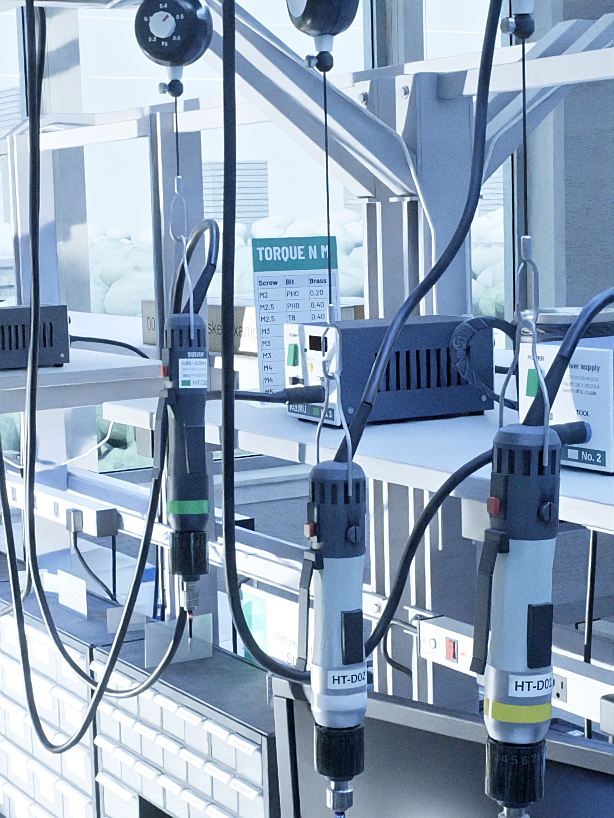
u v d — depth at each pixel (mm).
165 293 2459
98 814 2441
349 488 1078
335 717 1097
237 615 1135
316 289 1650
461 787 1411
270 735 1968
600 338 1272
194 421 1253
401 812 1462
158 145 2436
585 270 7178
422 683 1981
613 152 7202
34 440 1660
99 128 2663
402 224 1965
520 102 1953
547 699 921
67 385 2388
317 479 1084
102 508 2654
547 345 1214
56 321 2415
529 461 902
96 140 2677
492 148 1908
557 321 1410
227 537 1111
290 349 1530
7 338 2372
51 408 2378
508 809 935
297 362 1528
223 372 1091
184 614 1533
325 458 1374
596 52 1635
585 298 7192
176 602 2517
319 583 1094
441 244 1892
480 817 1402
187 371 1248
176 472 1252
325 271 1652
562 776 1336
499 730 921
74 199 5962
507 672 915
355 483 1087
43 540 3014
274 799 1974
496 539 909
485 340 1538
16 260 2973
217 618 2550
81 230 5987
